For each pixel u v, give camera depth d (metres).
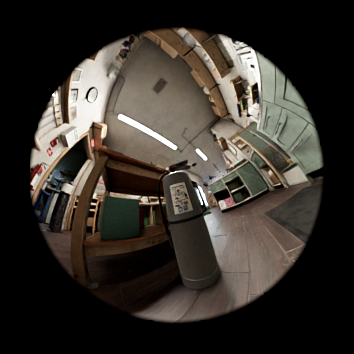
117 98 0.879
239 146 1.326
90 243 0.103
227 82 0.522
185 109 1.624
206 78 0.657
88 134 0.793
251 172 1.097
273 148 0.523
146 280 0.116
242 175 1.252
